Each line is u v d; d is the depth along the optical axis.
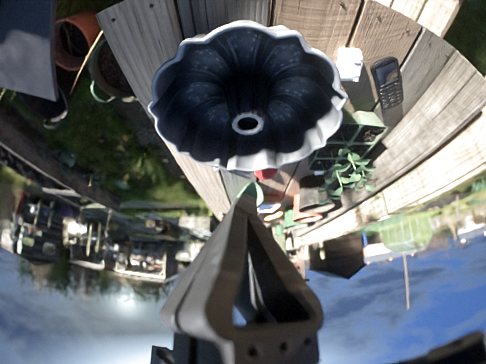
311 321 0.054
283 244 1.587
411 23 0.120
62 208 3.051
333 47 0.193
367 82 0.244
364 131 0.313
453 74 0.146
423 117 0.249
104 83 0.631
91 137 1.272
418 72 0.194
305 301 0.059
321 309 0.061
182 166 0.501
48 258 4.807
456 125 0.173
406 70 0.199
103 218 4.479
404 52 0.170
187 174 0.546
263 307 0.073
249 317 0.076
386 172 0.396
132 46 0.165
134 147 1.552
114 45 0.153
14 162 0.852
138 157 1.627
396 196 0.431
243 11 0.150
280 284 0.065
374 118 0.298
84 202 2.434
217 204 0.846
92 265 7.849
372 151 0.460
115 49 0.159
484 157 0.149
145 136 1.438
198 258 0.073
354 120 0.292
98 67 0.548
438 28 0.153
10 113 0.531
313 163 0.430
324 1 0.130
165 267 8.603
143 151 1.640
